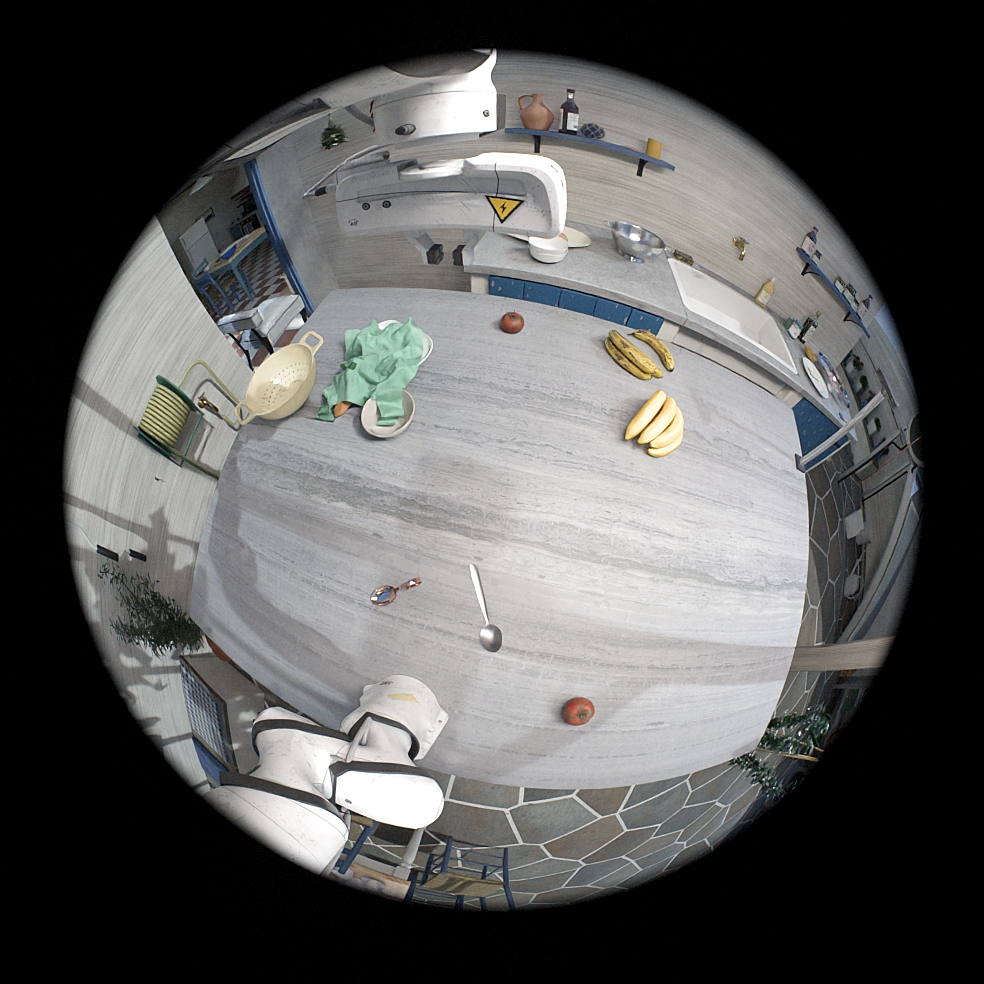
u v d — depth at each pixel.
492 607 0.599
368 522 0.657
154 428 0.560
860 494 1.472
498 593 0.609
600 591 0.607
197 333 0.785
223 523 0.646
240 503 0.667
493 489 0.682
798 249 0.478
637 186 0.760
